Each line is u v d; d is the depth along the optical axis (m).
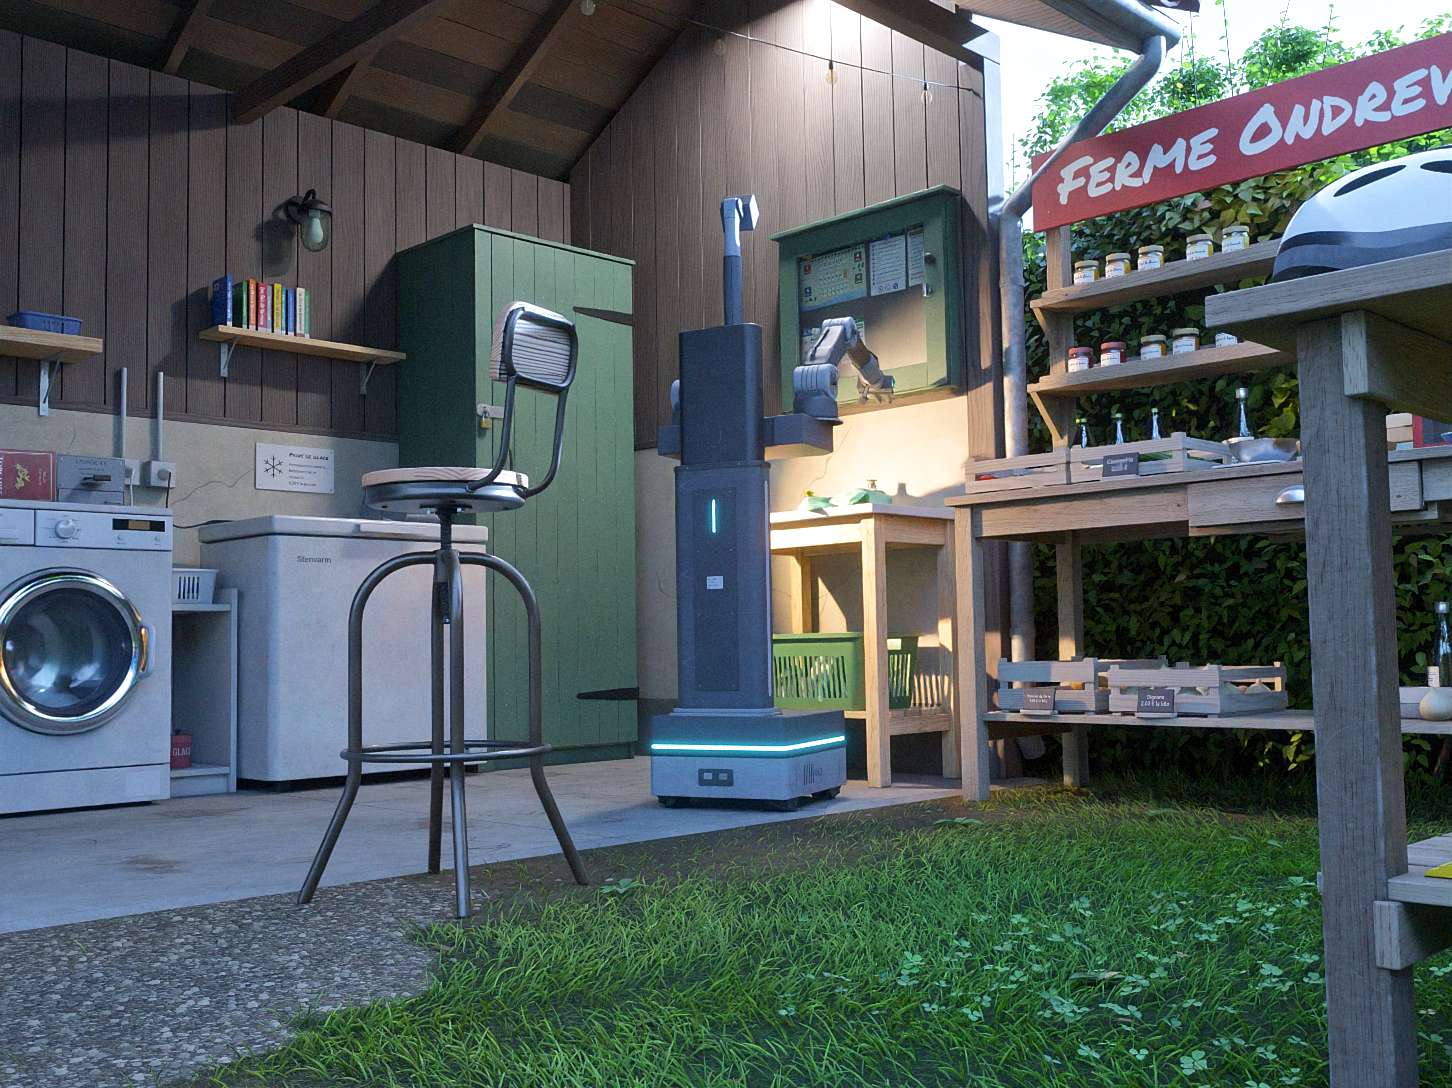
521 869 2.839
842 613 4.889
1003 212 4.496
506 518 5.088
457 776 2.419
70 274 4.564
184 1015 1.734
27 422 4.444
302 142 5.173
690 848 3.093
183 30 4.758
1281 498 3.295
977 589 3.952
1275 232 4.298
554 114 5.844
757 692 3.650
